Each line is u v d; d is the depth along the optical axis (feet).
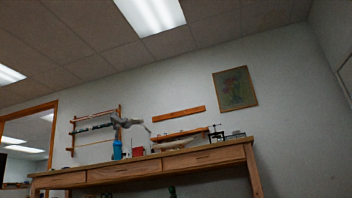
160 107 8.761
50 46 7.852
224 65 8.577
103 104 9.747
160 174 5.879
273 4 7.271
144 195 7.593
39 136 17.770
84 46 8.127
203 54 9.086
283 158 6.655
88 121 9.651
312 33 7.908
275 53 8.084
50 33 7.249
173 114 8.395
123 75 10.027
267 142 6.991
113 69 9.851
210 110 8.045
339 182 5.910
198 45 8.978
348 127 6.367
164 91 8.991
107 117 9.401
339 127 6.453
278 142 6.882
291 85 7.440
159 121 8.535
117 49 8.559
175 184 7.408
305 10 7.694
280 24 8.299
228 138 7.306
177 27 7.815
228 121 7.673
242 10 7.395
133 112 9.076
